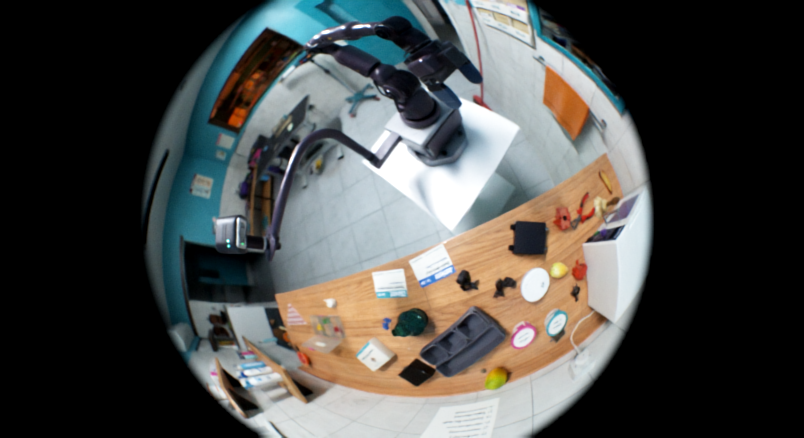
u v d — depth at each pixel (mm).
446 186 626
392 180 728
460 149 587
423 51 175
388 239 1678
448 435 131
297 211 2424
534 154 1147
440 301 534
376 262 1702
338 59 304
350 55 291
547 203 414
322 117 2478
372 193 1829
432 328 528
